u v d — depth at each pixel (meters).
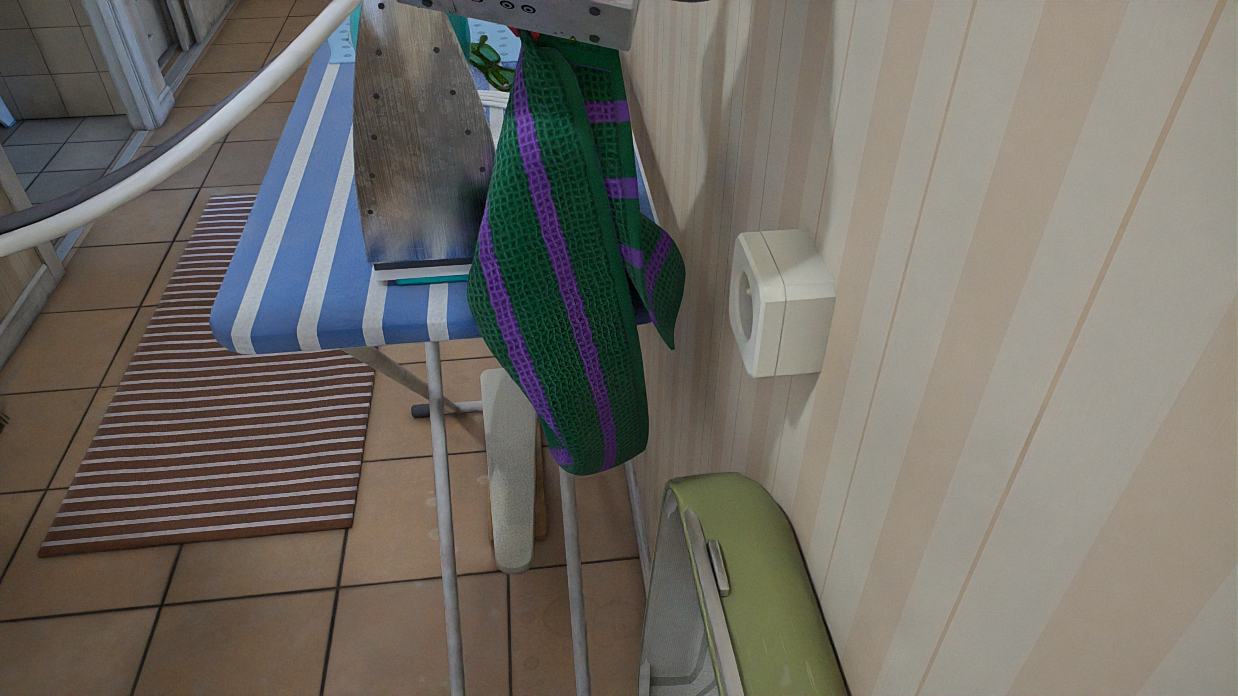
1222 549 0.202
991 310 0.298
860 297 0.418
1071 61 0.244
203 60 3.358
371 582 1.524
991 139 0.289
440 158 0.624
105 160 2.730
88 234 2.398
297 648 1.426
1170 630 0.222
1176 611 0.219
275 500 1.655
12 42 2.792
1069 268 0.252
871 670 0.443
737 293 0.509
